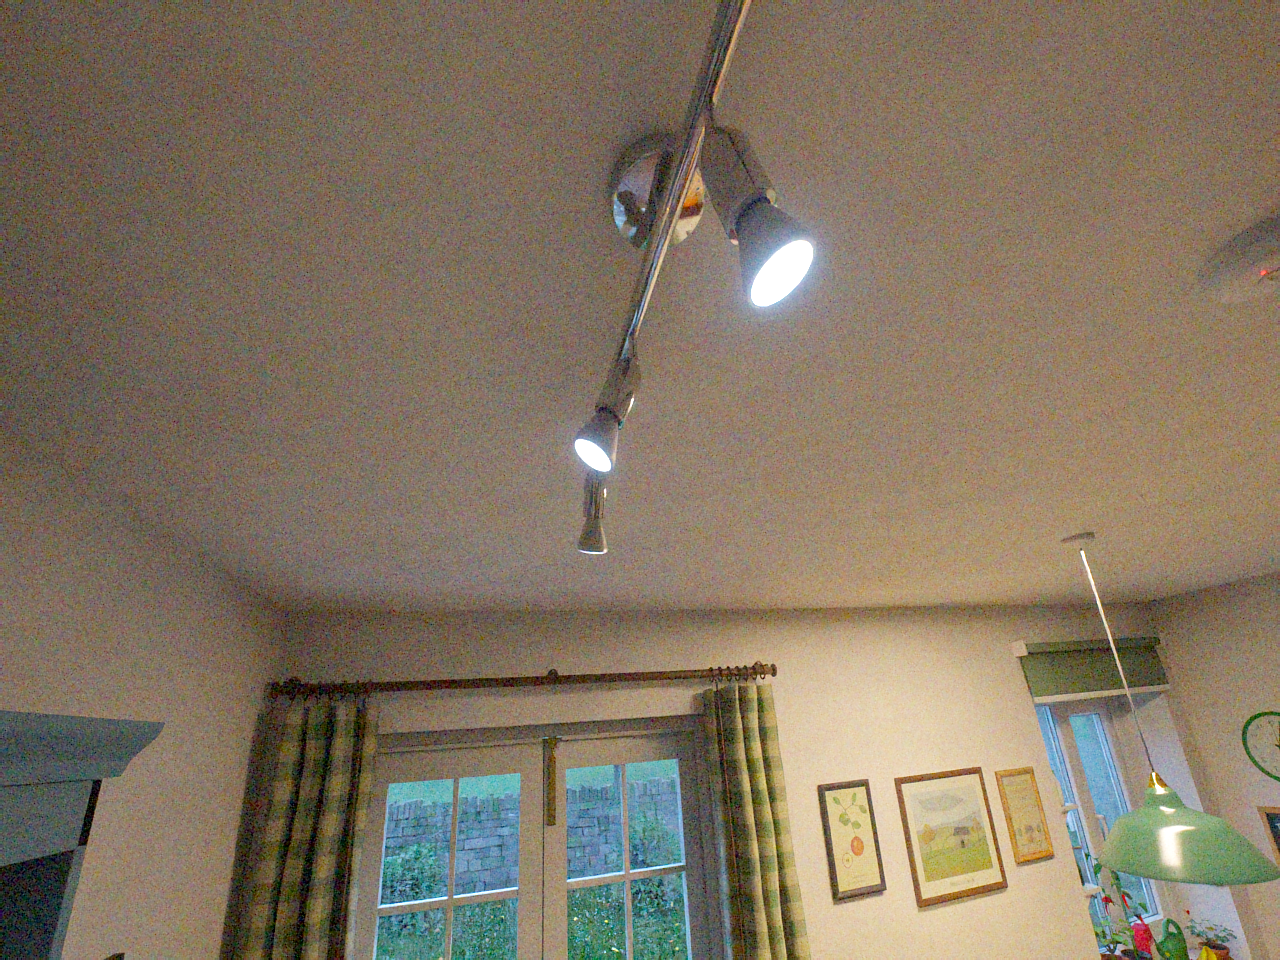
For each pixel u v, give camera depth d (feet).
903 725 7.422
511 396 2.458
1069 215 1.741
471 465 3.036
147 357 2.049
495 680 5.853
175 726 3.791
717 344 2.224
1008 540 5.212
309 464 2.898
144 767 3.456
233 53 1.183
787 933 5.914
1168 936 8.025
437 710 5.879
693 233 1.717
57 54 1.151
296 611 5.814
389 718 5.722
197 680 4.062
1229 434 3.363
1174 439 3.372
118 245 1.597
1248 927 7.901
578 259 1.779
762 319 2.104
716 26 1.050
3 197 1.429
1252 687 8.203
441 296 1.883
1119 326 2.287
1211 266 1.945
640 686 6.592
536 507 3.646
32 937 1.953
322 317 1.931
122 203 1.478
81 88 1.215
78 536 2.856
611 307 1.990
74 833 2.067
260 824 5.107
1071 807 7.753
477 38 1.197
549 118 1.366
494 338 2.098
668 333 2.142
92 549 2.960
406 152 1.417
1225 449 3.577
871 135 1.461
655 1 1.159
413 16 1.151
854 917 6.364
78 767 2.044
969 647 8.195
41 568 2.621
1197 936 8.064
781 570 5.610
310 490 3.183
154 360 2.067
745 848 5.819
